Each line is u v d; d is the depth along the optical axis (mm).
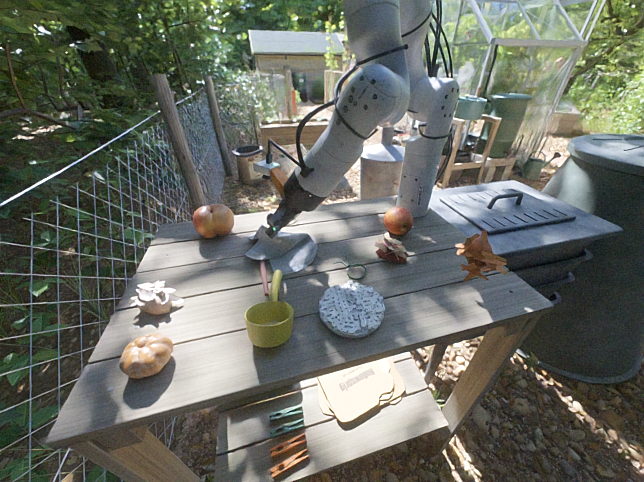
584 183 952
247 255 560
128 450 382
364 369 916
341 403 825
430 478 863
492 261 442
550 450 926
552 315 1096
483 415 1012
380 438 762
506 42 2593
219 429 781
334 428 783
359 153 387
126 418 310
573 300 1032
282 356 375
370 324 390
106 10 1661
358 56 352
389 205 775
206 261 558
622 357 1067
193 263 552
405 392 869
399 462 910
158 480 444
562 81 3132
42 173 1240
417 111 585
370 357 380
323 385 871
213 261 555
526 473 885
